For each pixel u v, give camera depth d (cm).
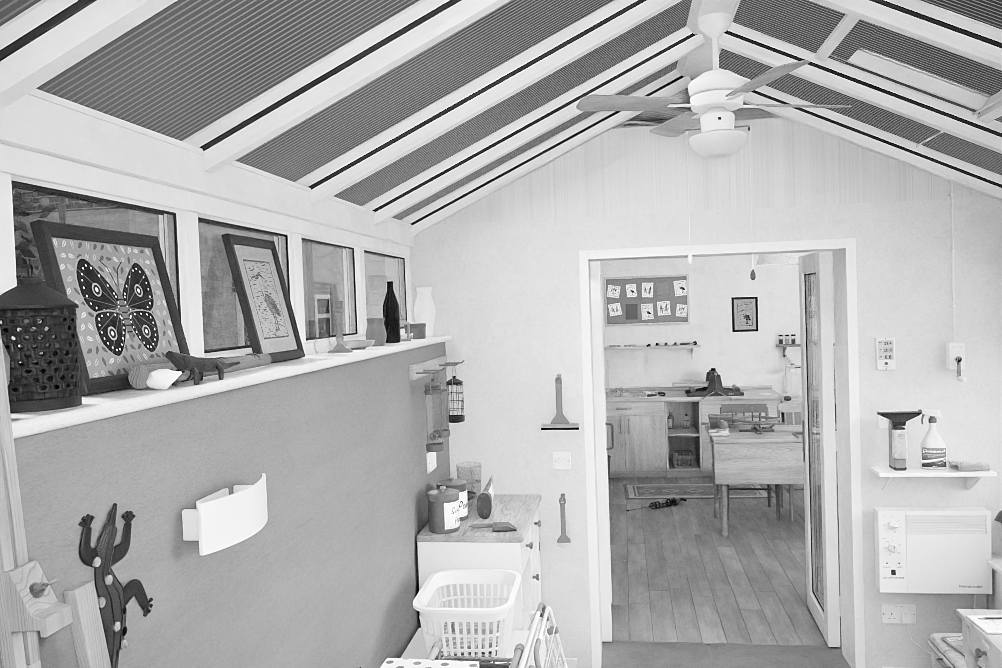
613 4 257.0
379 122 261.4
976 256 372.2
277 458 208.8
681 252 391.0
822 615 431.6
